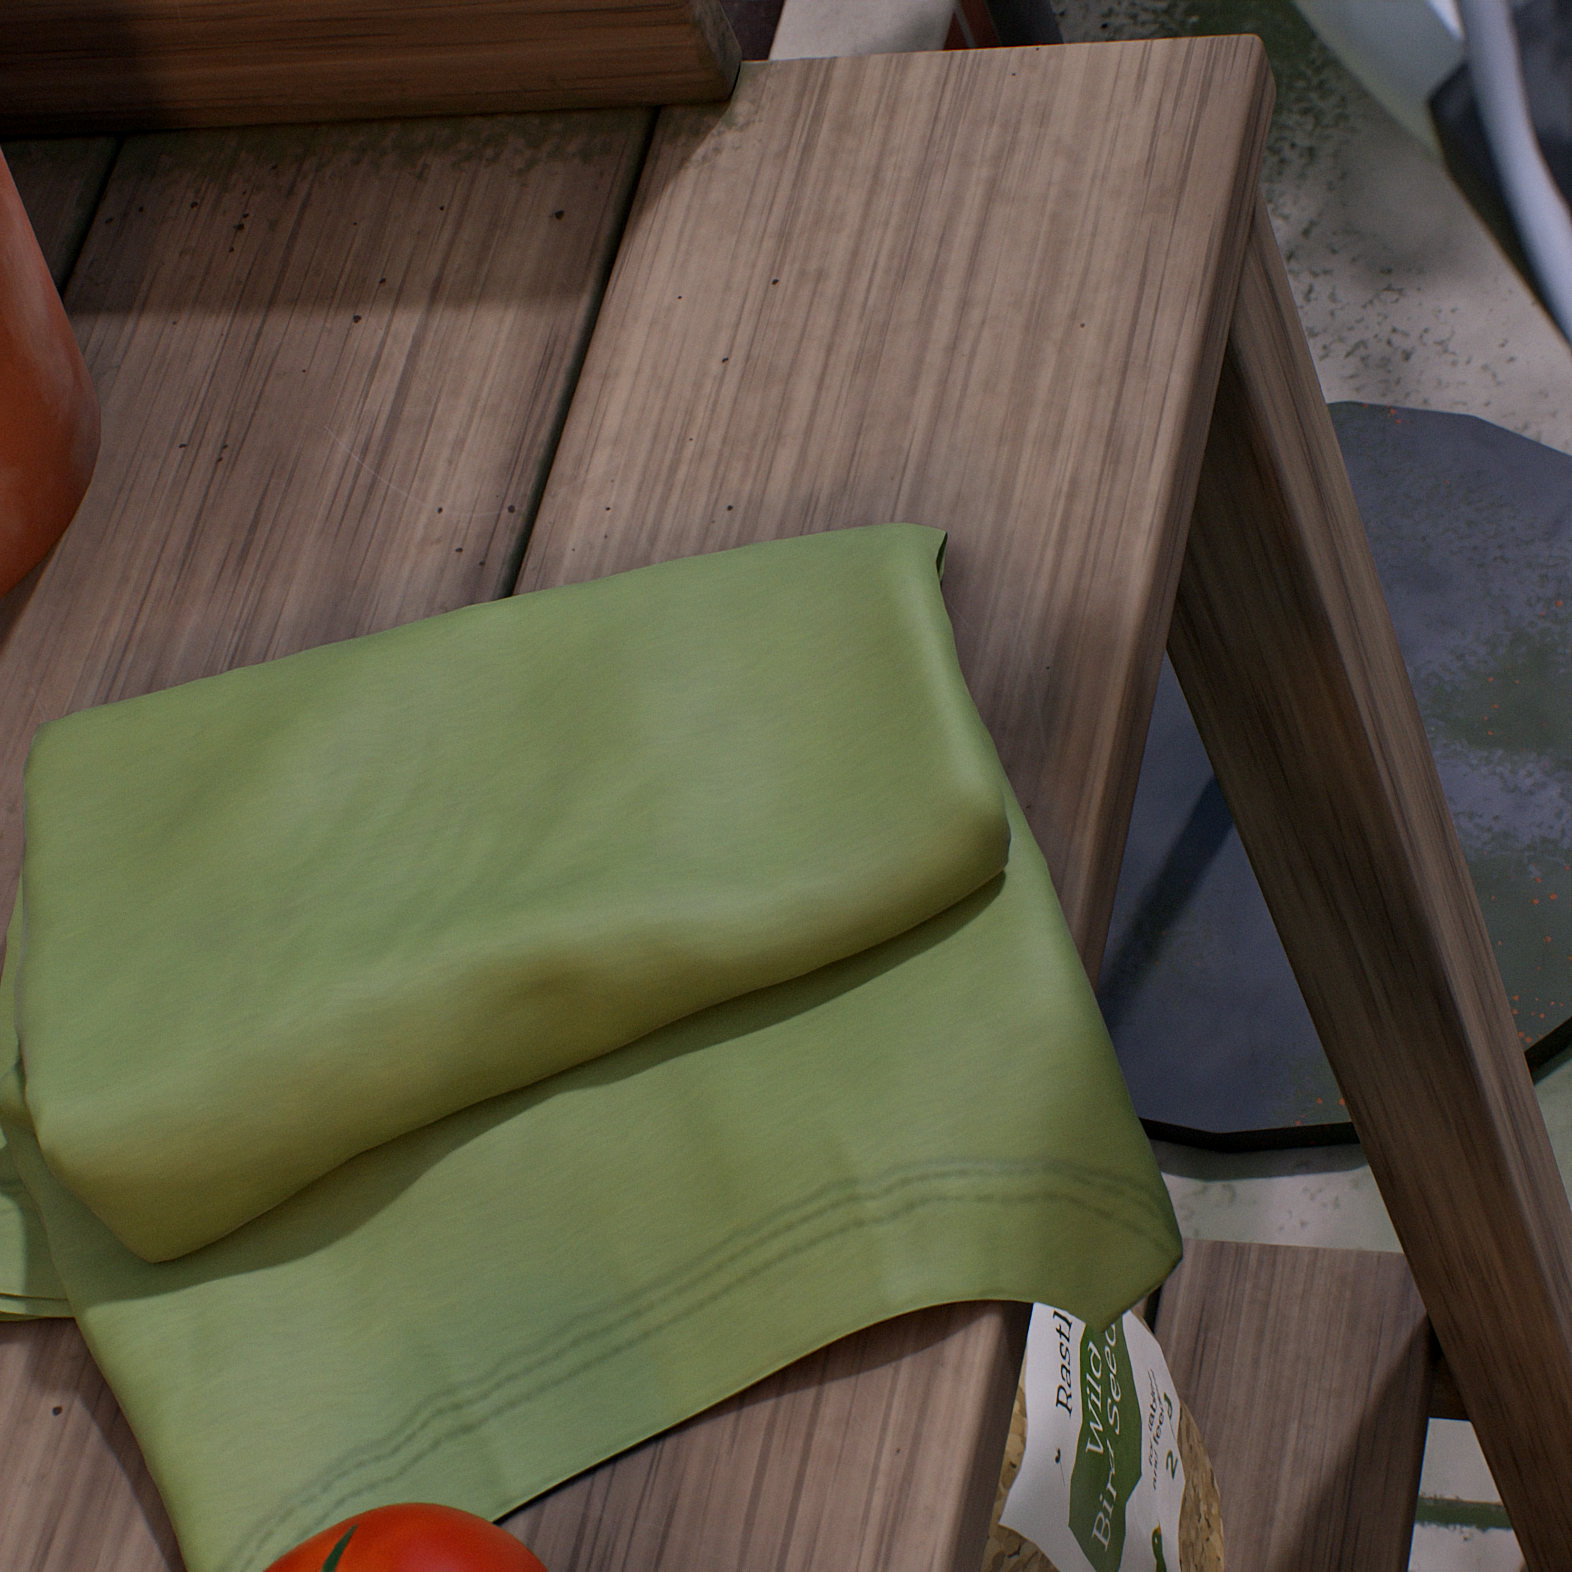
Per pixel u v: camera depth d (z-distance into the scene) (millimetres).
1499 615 1674
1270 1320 1294
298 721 736
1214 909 1633
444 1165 683
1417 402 1796
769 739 700
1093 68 803
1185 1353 1297
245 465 815
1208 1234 1587
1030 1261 649
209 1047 677
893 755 683
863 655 700
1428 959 1024
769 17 2008
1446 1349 1254
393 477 799
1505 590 1683
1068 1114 655
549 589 751
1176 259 766
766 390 780
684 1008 679
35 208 883
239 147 873
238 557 800
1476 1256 1185
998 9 1291
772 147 819
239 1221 683
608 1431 654
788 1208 656
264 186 863
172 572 804
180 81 864
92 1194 676
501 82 839
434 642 744
